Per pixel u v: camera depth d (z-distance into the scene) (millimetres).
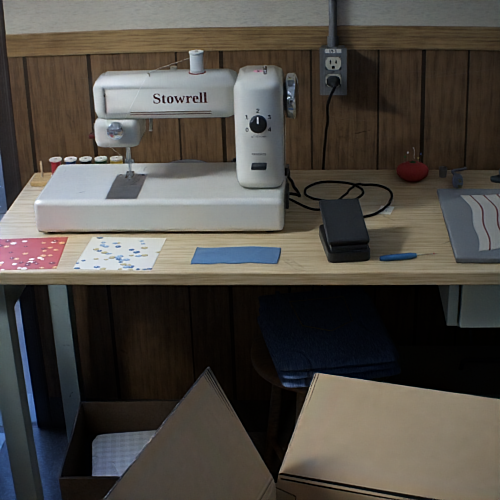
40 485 2224
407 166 2307
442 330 2612
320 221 2125
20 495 2192
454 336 2617
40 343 2698
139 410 2554
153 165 2240
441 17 2291
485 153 2414
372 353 2113
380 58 2338
